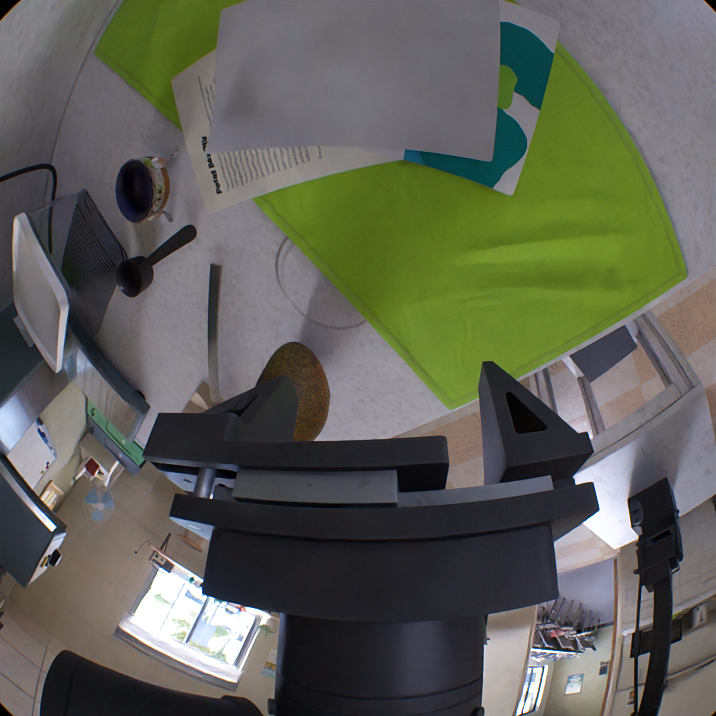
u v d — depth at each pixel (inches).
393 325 10.49
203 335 13.44
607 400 47.99
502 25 4.13
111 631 66.21
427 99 6.14
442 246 8.56
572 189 6.40
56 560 11.43
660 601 8.75
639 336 33.68
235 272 11.00
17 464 27.83
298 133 7.45
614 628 58.17
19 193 8.54
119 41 5.16
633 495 16.90
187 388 16.36
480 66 5.16
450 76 5.57
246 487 2.92
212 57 6.09
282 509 2.64
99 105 7.32
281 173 8.38
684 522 50.87
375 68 5.87
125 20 4.39
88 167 9.43
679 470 14.29
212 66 6.32
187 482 3.65
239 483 2.96
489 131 6.24
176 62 6.20
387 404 12.69
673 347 14.33
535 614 86.34
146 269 11.03
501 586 2.00
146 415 19.52
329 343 11.72
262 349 12.86
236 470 3.12
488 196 7.34
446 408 11.99
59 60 3.99
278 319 11.73
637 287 7.10
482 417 4.98
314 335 11.70
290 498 2.80
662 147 4.40
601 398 48.22
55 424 39.69
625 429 15.45
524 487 2.71
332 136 7.36
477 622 2.27
